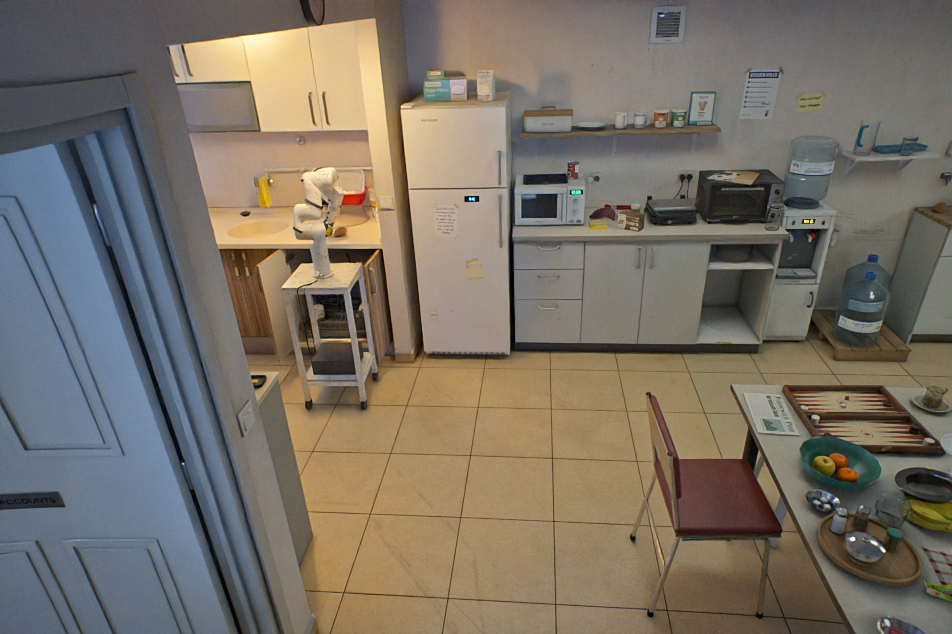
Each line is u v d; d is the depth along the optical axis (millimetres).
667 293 4047
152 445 1699
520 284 4114
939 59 3825
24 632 2085
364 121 4028
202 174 4589
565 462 3349
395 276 4036
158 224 1466
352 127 4054
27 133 1110
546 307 4177
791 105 3992
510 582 2682
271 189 4593
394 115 3762
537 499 3113
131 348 1559
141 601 2008
